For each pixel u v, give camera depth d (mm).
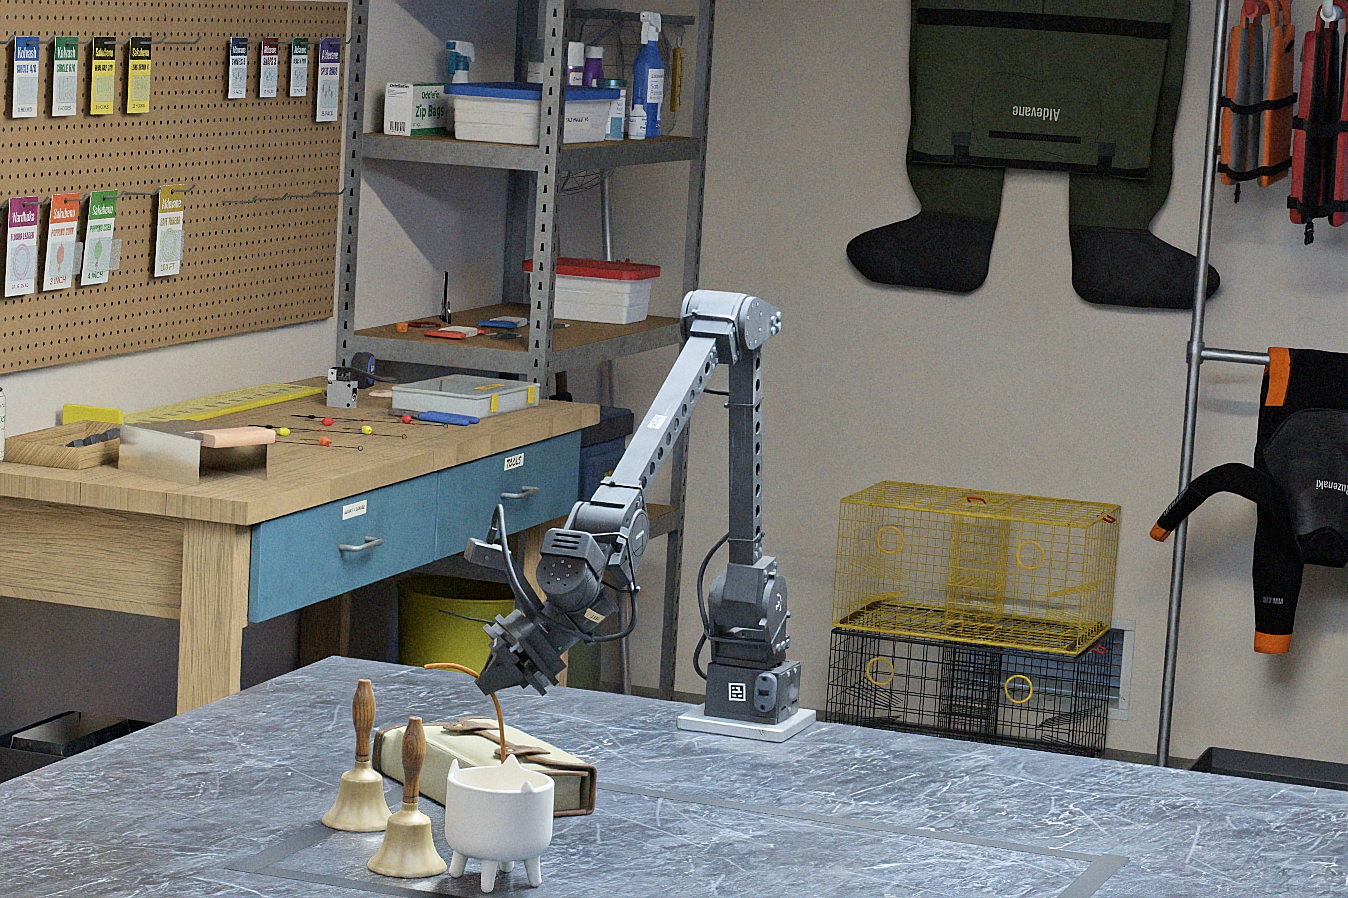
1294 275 7627
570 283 7264
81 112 5665
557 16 6532
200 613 5185
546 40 6545
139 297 5924
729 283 8089
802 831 3748
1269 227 7634
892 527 7535
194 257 6104
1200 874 3659
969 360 7908
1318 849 3799
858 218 7962
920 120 7745
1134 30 7570
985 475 7925
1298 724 7736
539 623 3669
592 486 7202
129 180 5846
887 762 4107
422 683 4402
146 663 6142
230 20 6142
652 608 8248
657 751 4094
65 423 5718
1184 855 3738
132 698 6104
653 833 3701
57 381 5732
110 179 5783
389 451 5731
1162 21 7548
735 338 3979
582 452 7199
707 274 8105
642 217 8146
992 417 7904
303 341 6628
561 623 3668
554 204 6584
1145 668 7845
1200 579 7777
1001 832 3795
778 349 8065
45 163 5570
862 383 8003
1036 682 8045
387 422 6090
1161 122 7618
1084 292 7731
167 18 5915
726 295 3997
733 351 3977
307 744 4022
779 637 4215
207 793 3759
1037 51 7657
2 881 3357
